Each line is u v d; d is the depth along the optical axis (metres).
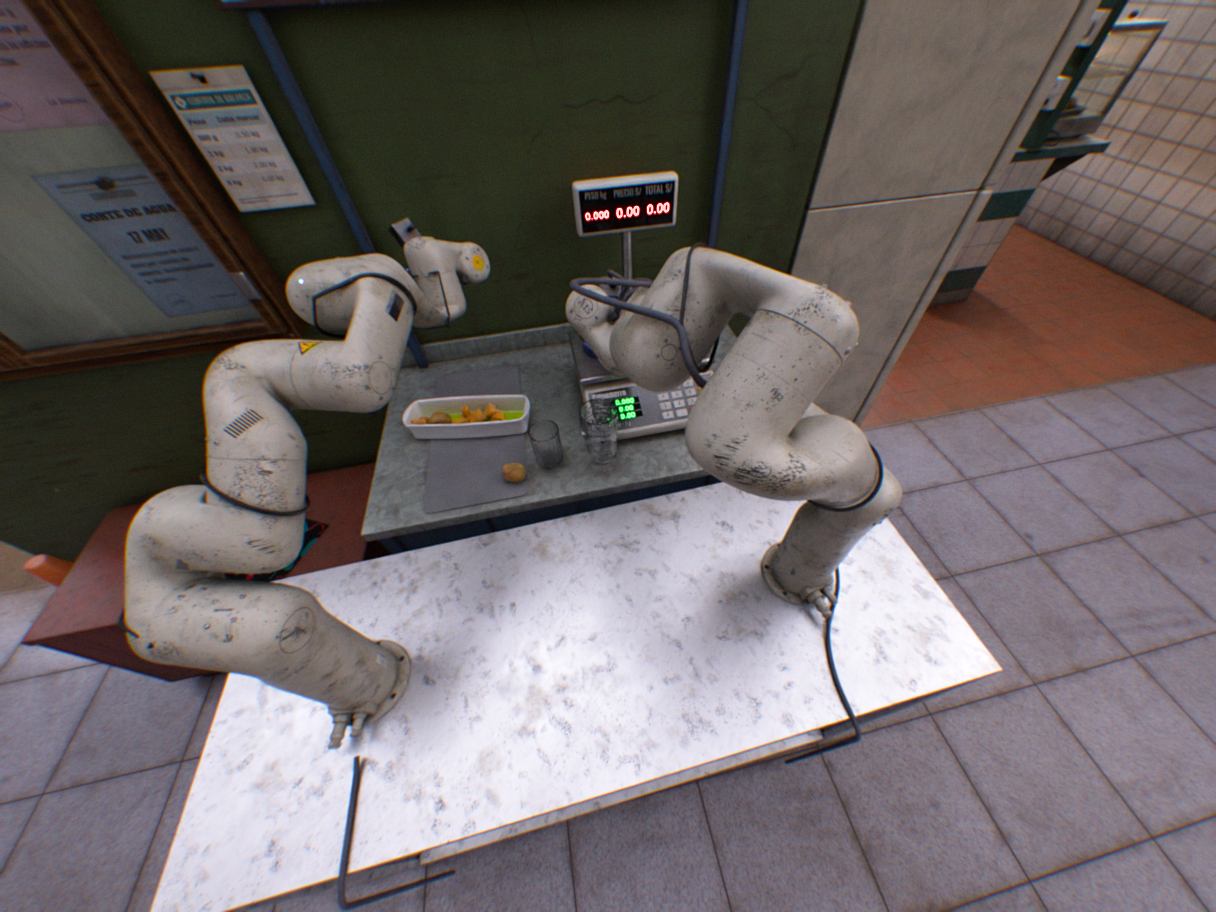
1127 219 3.030
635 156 0.979
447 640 0.719
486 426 1.005
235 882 0.533
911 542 1.768
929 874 1.132
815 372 0.329
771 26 0.858
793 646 0.697
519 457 0.990
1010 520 1.822
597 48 0.828
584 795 0.580
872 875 1.134
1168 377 2.387
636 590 0.767
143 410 1.181
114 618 1.140
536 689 0.667
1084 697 1.387
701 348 0.403
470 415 1.057
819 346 0.321
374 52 0.768
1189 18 2.588
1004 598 1.605
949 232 1.344
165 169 0.755
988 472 1.991
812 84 0.947
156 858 1.195
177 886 0.532
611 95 0.886
